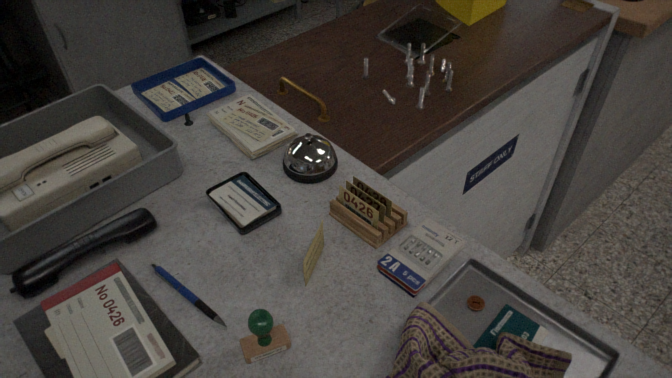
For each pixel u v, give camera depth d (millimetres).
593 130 1435
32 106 2552
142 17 2280
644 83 1561
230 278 635
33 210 696
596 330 572
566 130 1421
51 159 751
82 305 582
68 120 848
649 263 1766
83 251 636
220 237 684
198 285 628
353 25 1162
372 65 1033
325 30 1147
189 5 2939
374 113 914
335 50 1081
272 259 655
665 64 1622
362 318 590
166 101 910
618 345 558
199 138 841
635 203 1973
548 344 557
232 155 807
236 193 720
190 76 971
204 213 717
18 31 2539
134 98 931
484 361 464
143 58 2385
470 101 934
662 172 2096
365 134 870
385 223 665
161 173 741
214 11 2885
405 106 927
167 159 736
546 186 1571
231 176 771
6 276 645
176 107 898
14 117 2487
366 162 818
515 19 1164
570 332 567
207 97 900
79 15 2095
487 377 466
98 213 695
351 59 1052
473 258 626
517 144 1223
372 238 658
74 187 724
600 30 1218
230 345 569
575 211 1848
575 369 536
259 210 695
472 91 957
